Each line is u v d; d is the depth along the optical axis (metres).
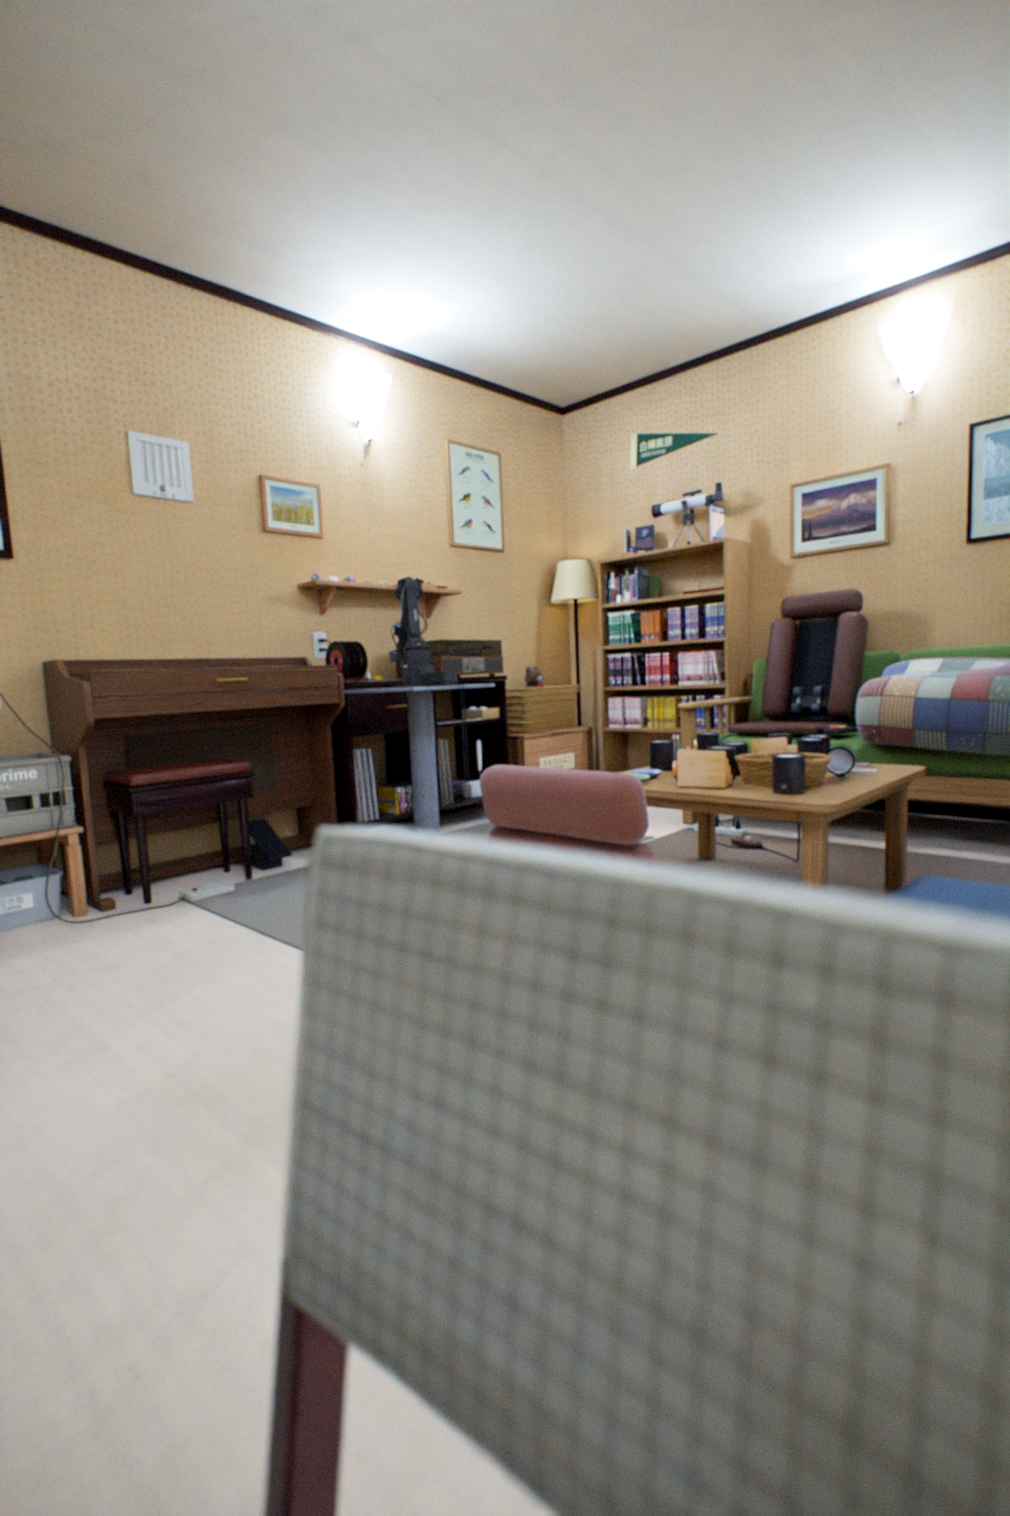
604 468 4.522
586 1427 0.250
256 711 3.103
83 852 2.572
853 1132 0.199
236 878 2.882
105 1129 1.255
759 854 2.870
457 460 4.063
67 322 2.708
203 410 3.074
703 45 2.012
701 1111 0.229
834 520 3.616
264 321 3.249
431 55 2.004
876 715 2.761
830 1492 0.197
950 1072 0.185
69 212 2.584
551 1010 0.270
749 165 2.500
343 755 3.202
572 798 1.571
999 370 3.114
